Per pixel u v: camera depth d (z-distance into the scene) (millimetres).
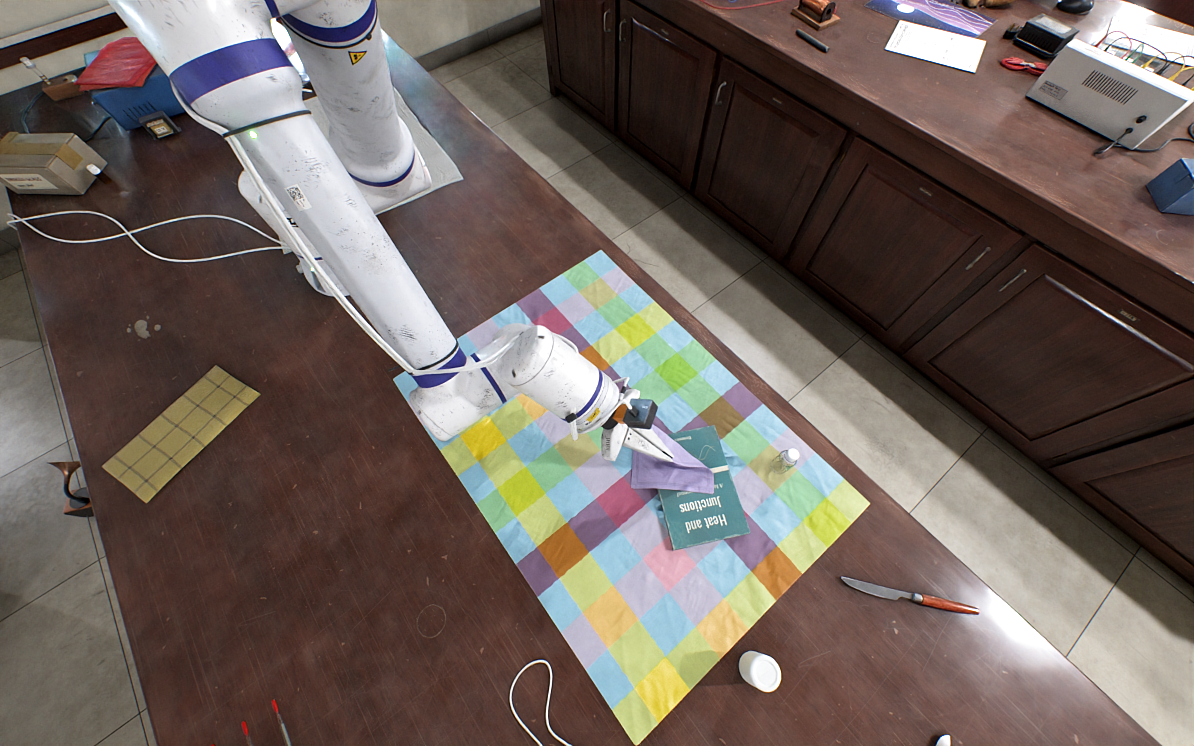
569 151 2704
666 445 893
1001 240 1395
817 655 769
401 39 2875
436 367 675
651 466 906
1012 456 1821
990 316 1556
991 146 1348
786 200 1948
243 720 740
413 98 1499
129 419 987
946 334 1717
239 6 442
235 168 1355
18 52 1983
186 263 1188
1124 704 1448
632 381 1010
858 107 1515
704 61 1874
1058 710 729
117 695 1500
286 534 872
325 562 848
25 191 1304
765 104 1769
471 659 774
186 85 447
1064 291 1343
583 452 937
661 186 2557
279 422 978
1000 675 752
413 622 801
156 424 978
